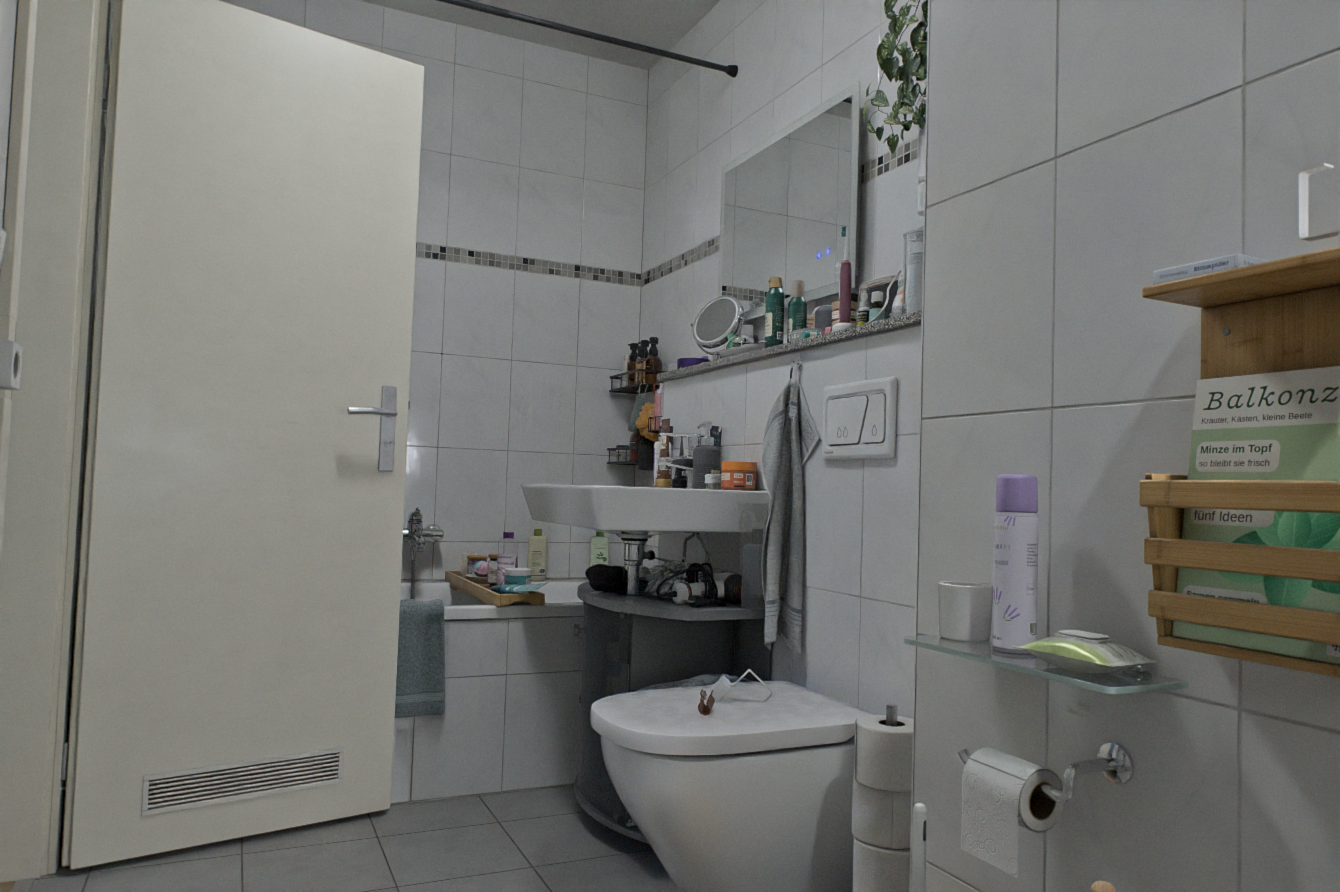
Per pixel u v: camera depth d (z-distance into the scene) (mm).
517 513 3393
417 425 3249
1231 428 952
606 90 3584
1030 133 1271
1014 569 1165
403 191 2478
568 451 3482
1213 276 908
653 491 2129
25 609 1988
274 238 2274
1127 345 1115
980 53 1366
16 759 1974
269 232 2267
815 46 2575
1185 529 978
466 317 3332
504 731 2640
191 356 2156
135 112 2093
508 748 2642
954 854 1335
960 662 1343
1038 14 1268
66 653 2029
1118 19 1149
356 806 2378
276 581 2265
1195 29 1054
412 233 2492
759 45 2863
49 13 2034
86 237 2065
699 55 3249
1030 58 1277
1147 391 1087
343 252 2377
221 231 2200
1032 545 1167
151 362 2105
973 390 1345
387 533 2438
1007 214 1302
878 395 1884
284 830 2299
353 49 2400
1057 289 1215
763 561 2160
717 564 2501
